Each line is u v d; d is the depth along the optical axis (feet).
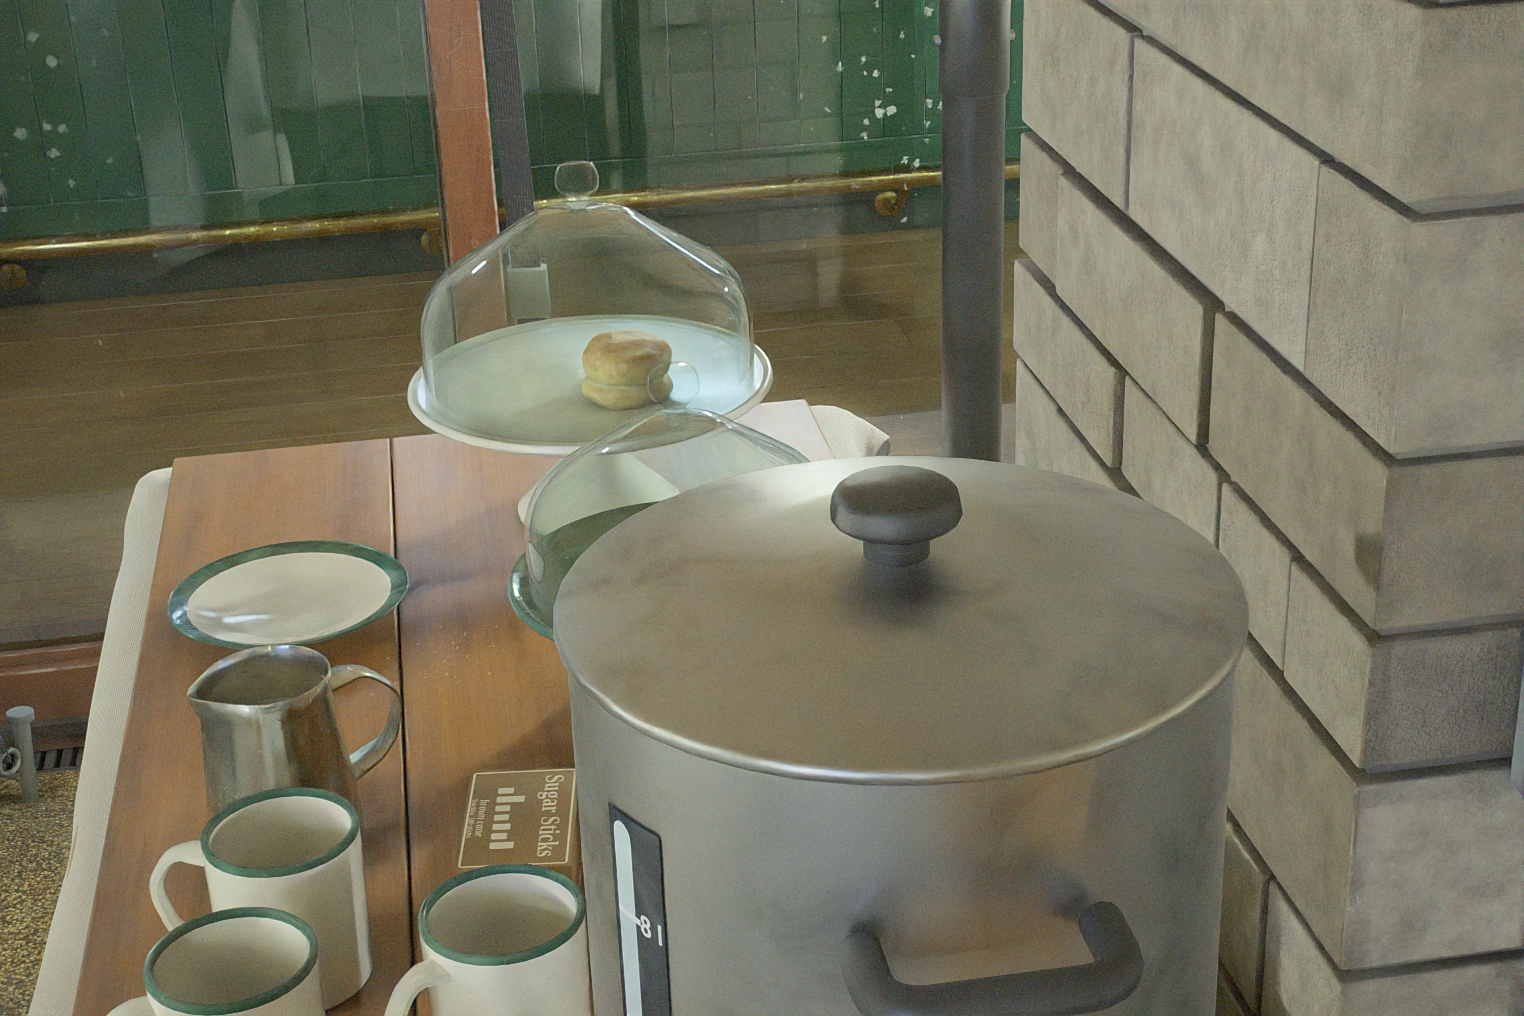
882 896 2.366
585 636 2.565
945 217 5.869
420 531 5.708
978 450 6.091
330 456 6.170
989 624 2.475
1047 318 4.946
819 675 2.415
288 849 4.041
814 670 2.423
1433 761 3.577
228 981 3.705
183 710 4.908
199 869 4.338
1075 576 2.579
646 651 2.506
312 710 4.223
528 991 3.553
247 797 3.975
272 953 3.688
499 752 4.698
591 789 2.587
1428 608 3.418
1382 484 3.326
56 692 10.446
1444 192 3.142
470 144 9.708
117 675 5.221
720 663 2.457
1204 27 3.829
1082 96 4.573
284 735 4.198
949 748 2.312
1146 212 4.265
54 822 9.995
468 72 9.582
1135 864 2.444
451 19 9.480
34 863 9.701
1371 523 3.379
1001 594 2.535
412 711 4.869
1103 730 2.342
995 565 2.600
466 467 6.071
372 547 5.480
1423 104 3.083
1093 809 2.376
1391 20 3.118
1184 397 4.107
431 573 5.485
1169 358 4.167
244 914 3.663
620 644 2.531
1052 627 2.481
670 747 2.402
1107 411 4.580
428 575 5.475
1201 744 2.479
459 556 5.566
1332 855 3.652
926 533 2.547
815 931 2.402
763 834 2.374
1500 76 3.085
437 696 4.925
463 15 9.482
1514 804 3.597
